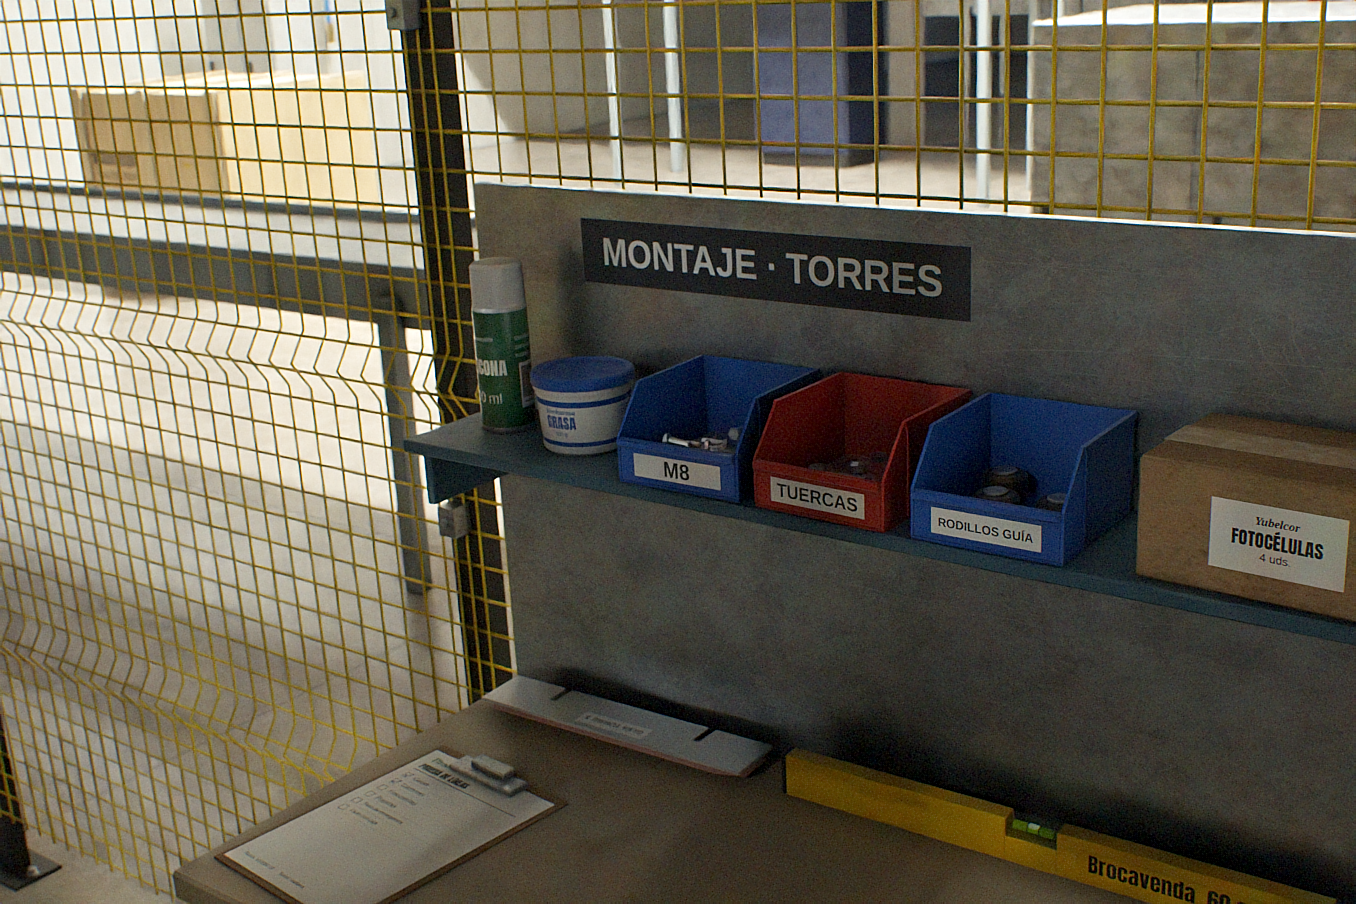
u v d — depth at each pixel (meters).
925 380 1.639
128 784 3.791
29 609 4.872
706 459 1.615
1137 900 1.588
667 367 1.842
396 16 2.006
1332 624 1.272
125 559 5.242
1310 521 1.269
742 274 1.741
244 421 6.750
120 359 7.948
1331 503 1.254
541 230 1.902
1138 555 1.376
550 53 1.903
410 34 2.047
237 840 1.787
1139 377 1.498
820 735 1.856
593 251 1.861
